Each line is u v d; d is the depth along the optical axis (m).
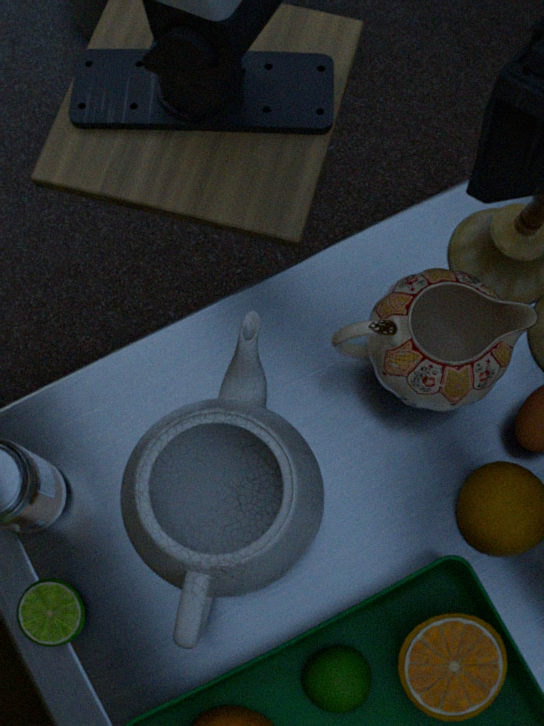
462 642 0.504
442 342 0.586
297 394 0.583
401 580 0.520
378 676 0.528
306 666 0.525
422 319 0.589
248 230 0.601
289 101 0.617
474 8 1.712
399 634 0.535
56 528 0.558
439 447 0.573
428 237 0.615
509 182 0.378
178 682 0.531
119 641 0.538
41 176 0.612
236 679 0.526
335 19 0.650
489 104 0.335
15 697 0.827
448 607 0.540
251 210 0.604
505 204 0.623
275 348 0.592
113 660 0.535
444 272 0.524
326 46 0.643
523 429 0.548
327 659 0.517
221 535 0.550
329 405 0.581
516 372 0.587
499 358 0.508
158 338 0.594
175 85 0.573
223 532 0.551
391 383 0.526
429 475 0.568
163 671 0.533
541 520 0.534
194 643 0.473
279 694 0.525
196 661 0.535
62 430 0.577
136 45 0.644
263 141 0.619
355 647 0.533
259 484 0.559
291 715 0.521
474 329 0.575
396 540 0.556
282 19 0.650
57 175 0.612
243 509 0.555
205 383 0.586
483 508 0.537
